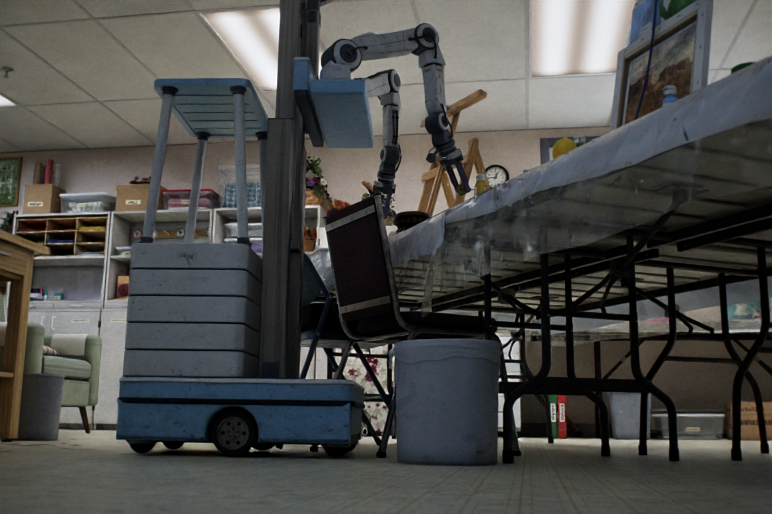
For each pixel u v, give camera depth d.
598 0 4.556
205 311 2.499
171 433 2.417
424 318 2.756
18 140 6.994
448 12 4.712
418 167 6.685
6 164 7.287
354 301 2.920
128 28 4.941
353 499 1.198
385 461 2.305
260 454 2.633
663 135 1.639
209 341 2.481
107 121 6.514
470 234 2.771
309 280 3.328
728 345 3.140
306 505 1.106
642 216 2.501
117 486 1.348
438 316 2.783
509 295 2.902
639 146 1.716
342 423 2.406
